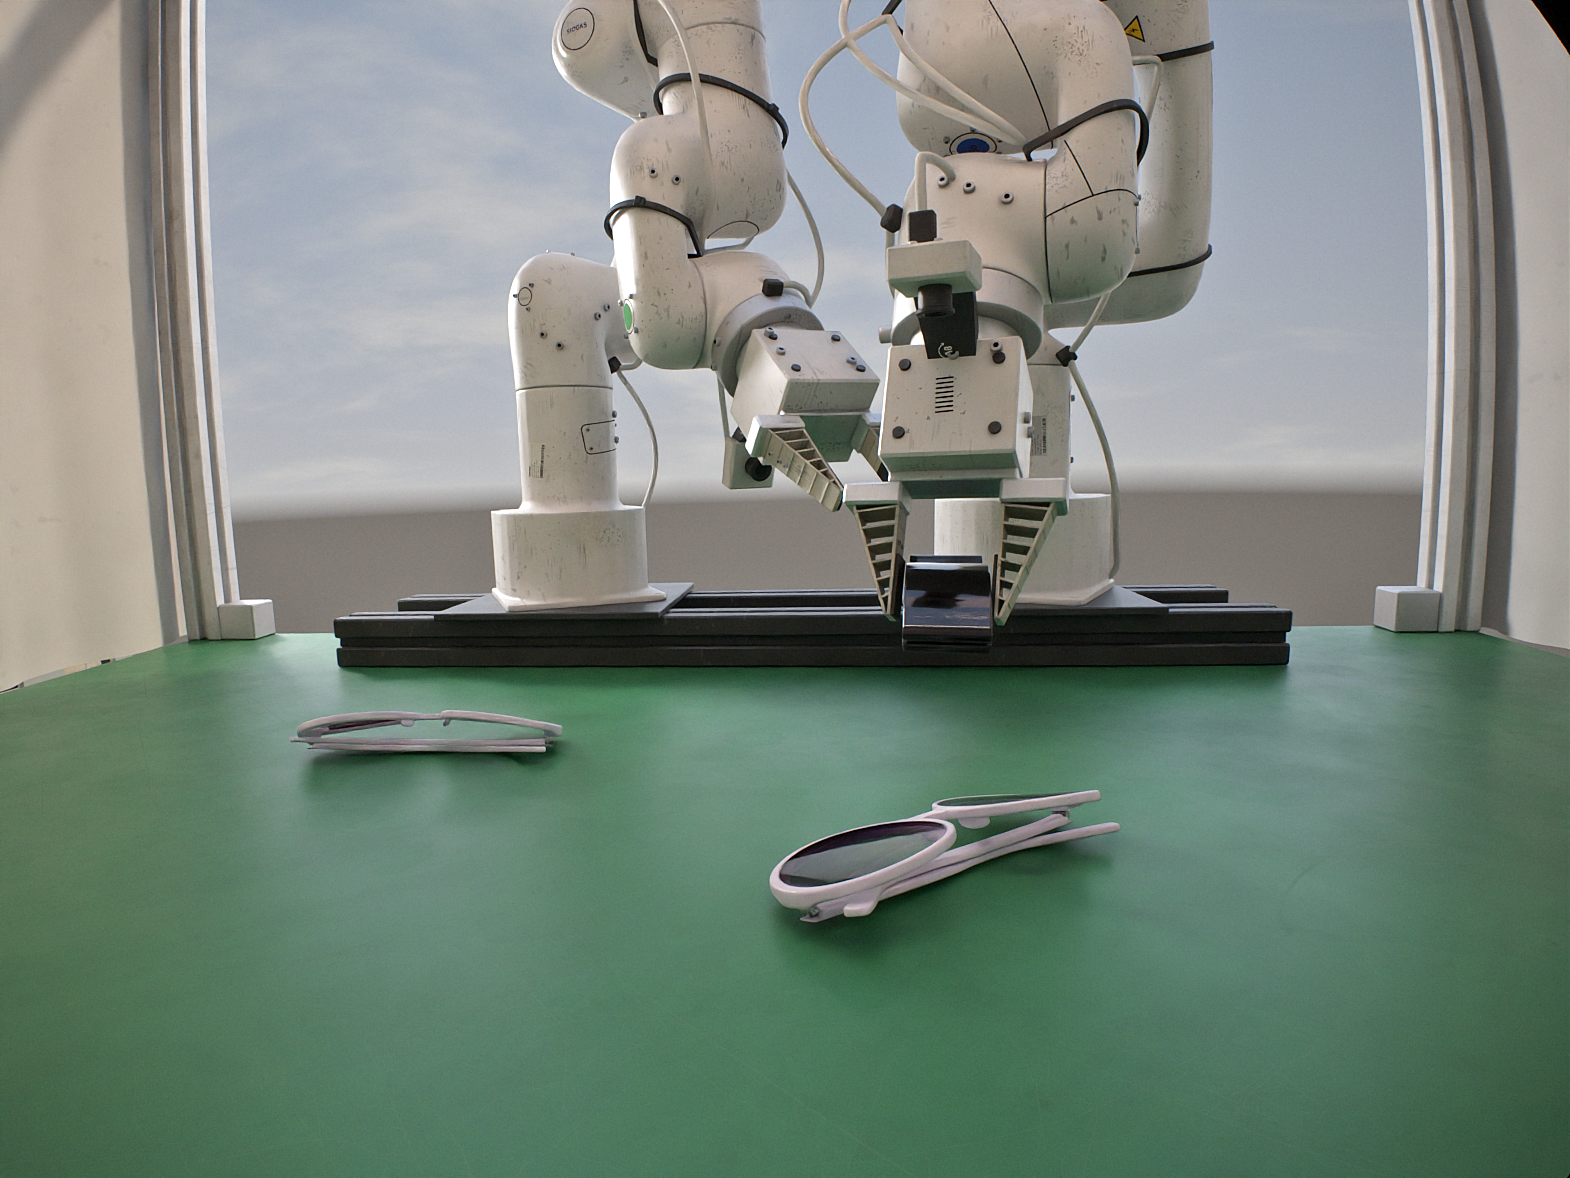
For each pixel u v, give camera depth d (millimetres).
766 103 588
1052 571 636
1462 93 629
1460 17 609
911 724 503
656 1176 179
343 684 653
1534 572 636
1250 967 242
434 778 437
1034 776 411
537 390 692
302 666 725
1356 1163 163
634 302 591
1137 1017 224
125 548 795
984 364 418
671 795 403
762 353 541
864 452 546
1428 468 706
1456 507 678
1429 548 710
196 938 280
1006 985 244
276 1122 194
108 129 751
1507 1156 153
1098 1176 171
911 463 434
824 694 578
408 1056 220
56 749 497
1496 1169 151
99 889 315
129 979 254
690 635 668
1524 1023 197
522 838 360
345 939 281
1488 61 612
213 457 861
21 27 646
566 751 474
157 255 810
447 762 462
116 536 786
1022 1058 211
